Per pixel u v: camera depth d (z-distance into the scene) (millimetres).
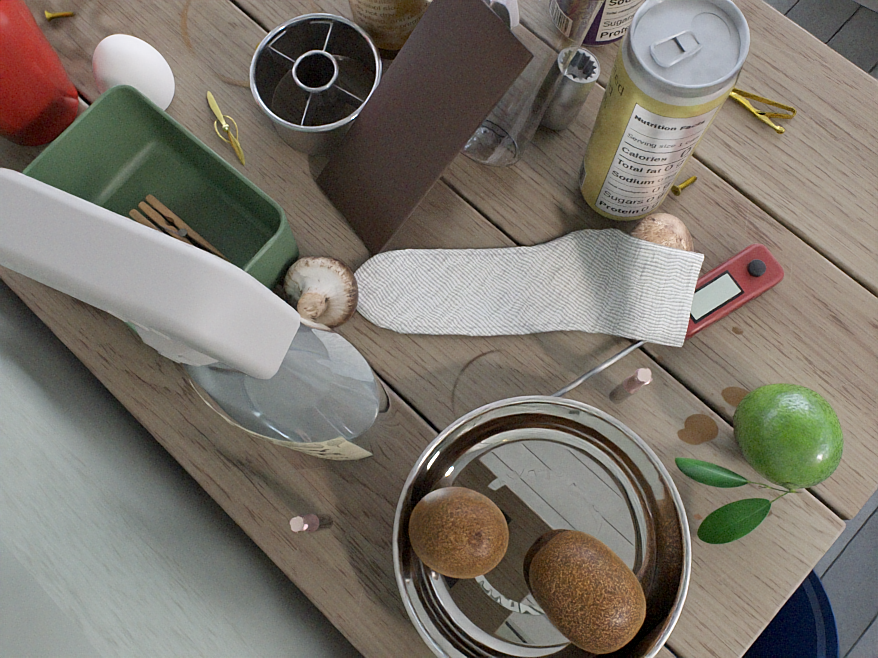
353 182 462
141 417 450
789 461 379
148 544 349
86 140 446
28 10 433
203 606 339
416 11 458
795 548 418
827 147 475
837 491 424
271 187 484
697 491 427
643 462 408
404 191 441
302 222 477
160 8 520
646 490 418
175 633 303
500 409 412
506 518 425
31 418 365
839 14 1349
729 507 406
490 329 450
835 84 485
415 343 455
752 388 440
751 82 488
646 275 425
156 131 478
